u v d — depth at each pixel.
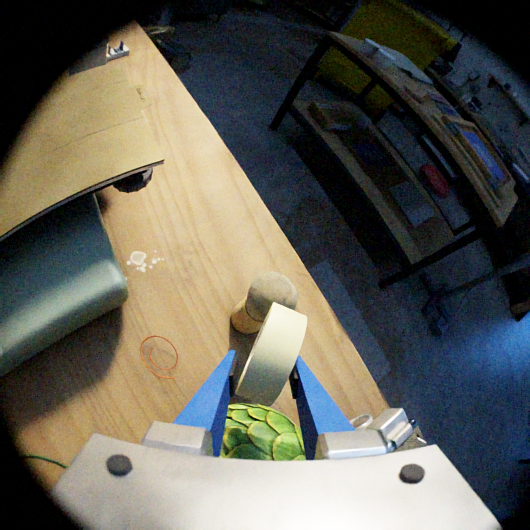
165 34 1.160
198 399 0.094
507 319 2.375
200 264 0.309
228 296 0.312
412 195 1.667
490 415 1.828
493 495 1.621
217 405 0.092
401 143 2.451
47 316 0.176
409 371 1.558
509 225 2.685
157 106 0.350
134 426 0.227
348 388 0.337
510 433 1.934
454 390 1.691
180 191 0.325
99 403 0.218
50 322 0.177
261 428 0.197
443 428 1.551
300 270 0.361
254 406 0.226
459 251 2.235
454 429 1.594
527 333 2.606
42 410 0.183
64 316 0.185
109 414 0.219
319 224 1.604
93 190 0.201
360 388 0.344
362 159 1.536
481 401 1.809
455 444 1.562
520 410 2.118
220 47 1.914
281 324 0.138
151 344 0.261
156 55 0.389
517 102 1.803
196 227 0.320
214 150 0.366
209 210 0.334
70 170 0.173
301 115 1.500
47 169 0.162
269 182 1.555
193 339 0.281
